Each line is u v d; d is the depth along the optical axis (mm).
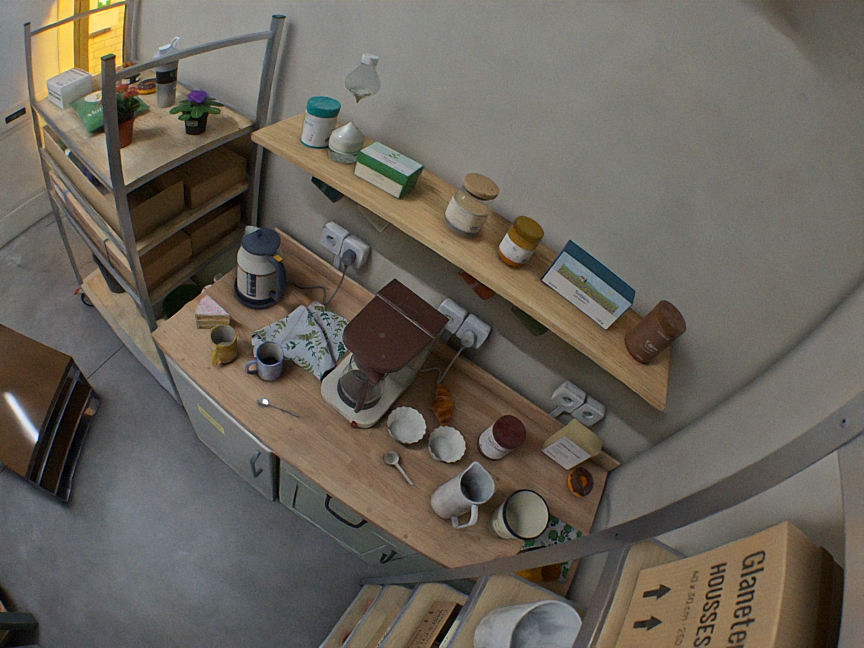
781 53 408
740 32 439
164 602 1203
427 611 877
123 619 1053
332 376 1172
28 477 947
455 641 547
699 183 687
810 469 488
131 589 1167
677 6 483
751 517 582
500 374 1339
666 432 1118
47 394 1156
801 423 584
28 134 1524
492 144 889
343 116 1027
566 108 750
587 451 1159
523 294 836
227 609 1307
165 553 1351
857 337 494
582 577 1025
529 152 857
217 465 1707
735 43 461
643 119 677
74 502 1270
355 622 1368
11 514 1030
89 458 1435
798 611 151
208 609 1272
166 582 1268
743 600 193
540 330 1015
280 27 865
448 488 981
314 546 1639
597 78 674
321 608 1461
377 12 785
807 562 184
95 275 1817
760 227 650
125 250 950
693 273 809
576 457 1204
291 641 1313
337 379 1171
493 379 1322
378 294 1046
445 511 1009
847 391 474
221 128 1052
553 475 1237
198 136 999
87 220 1094
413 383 1290
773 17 370
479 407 1313
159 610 1168
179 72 1193
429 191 955
